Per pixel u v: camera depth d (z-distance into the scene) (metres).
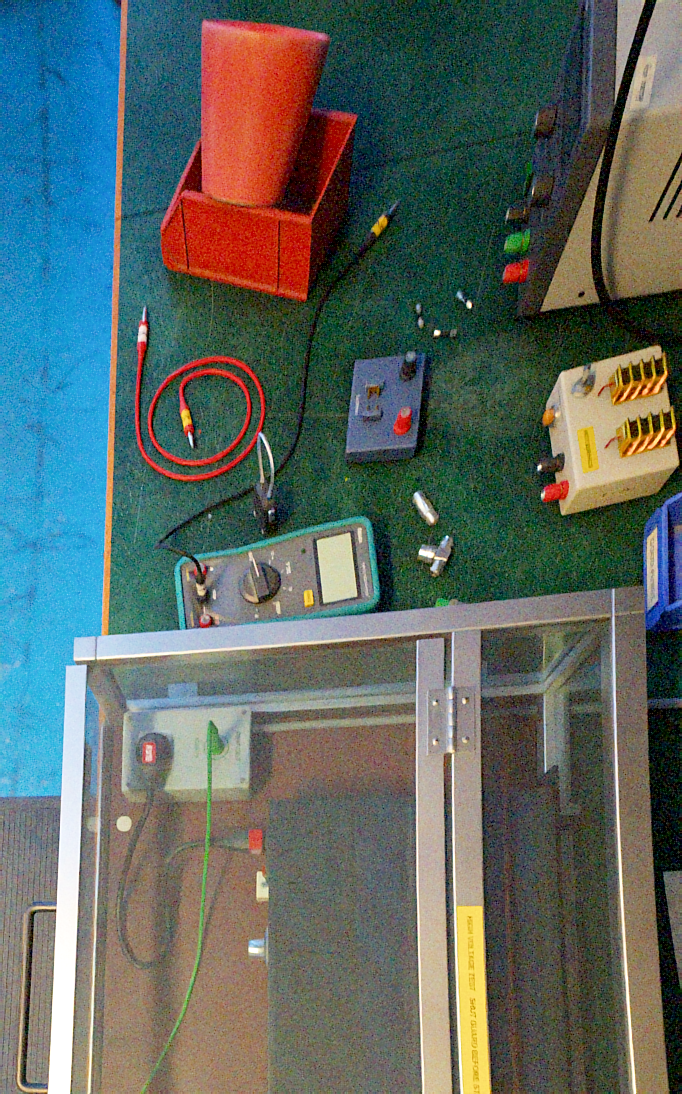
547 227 0.659
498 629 0.562
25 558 1.601
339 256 0.783
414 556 0.729
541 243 0.672
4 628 1.591
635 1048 0.506
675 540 0.684
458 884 0.539
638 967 0.511
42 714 1.548
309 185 0.781
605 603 0.546
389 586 0.730
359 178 0.790
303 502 0.758
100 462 1.595
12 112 1.738
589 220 0.649
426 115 0.784
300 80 0.664
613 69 0.585
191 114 0.836
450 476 0.733
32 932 0.649
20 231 1.699
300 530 0.714
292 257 0.752
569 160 0.617
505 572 0.711
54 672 1.555
